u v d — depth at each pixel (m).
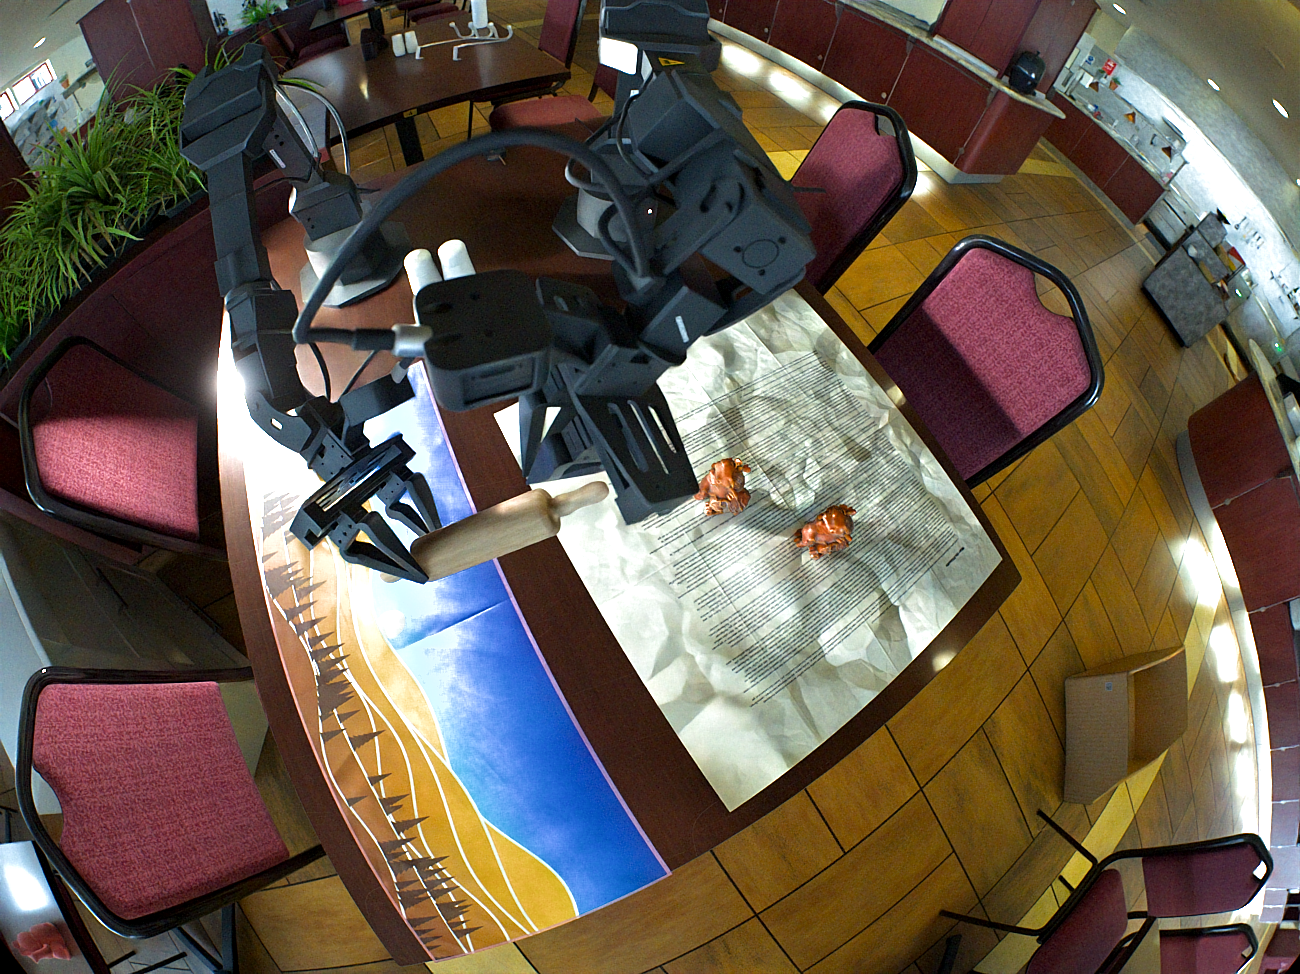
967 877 0.883
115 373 0.474
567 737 0.399
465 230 0.662
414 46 1.064
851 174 0.830
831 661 0.455
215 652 0.841
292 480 0.465
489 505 0.486
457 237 0.654
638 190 0.188
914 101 2.264
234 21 2.283
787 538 0.508
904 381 0.872
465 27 1.227
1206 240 1.870
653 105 0.177
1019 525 1.413
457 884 0.316
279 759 0.857
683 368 0.586
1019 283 0.600
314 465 0.326
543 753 0.389
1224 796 0.841
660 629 0.453
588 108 1.396
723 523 0.507
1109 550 1.423
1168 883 0.349
